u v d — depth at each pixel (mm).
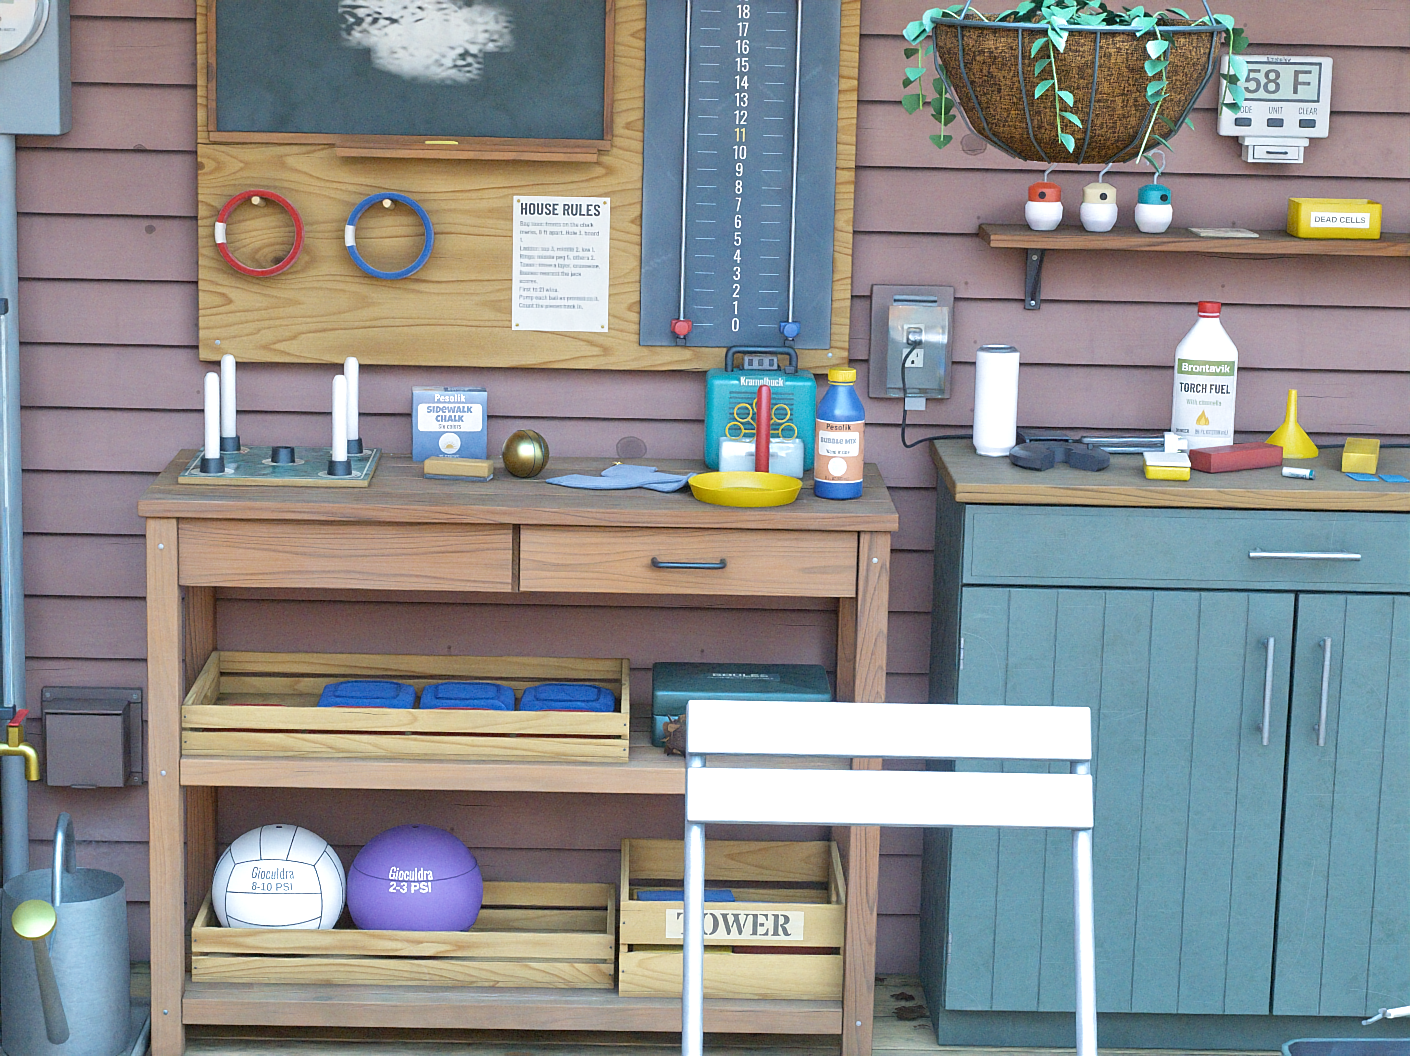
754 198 4859
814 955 4717
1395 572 4622
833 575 4560
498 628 5037
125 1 4825
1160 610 4627
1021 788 3378
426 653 5037
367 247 4868
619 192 4859
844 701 4986
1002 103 3368
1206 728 4664
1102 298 4943
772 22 4806
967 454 4812
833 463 4616
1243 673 4650
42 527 4982
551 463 4875
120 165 4882
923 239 4932
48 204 4882
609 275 4884
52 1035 4572
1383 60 4890
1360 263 4950
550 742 4623
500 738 4621
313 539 4536
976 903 4710
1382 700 4661
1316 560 4616
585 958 4863
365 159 4841
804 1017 4688
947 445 4889
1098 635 4632
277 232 4861
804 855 5017
